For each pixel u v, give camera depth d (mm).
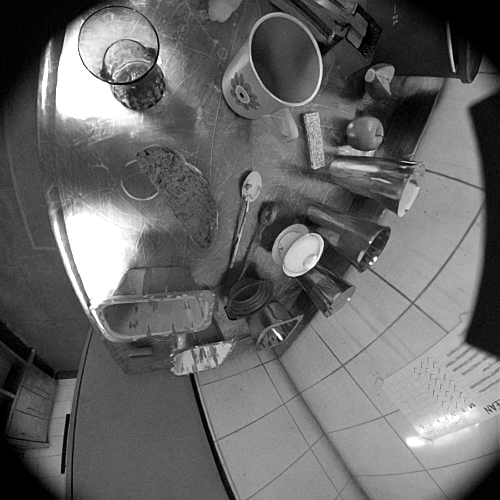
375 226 223
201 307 247
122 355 324
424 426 197
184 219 216
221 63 116
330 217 288
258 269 383
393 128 270
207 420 386
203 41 91
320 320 510
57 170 98
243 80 100
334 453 367
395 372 290
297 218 343
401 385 270
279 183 268
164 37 74
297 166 262
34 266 562
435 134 203
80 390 285
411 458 190
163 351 399
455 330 198
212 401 446
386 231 244
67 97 65
